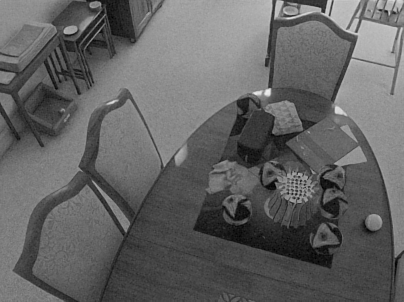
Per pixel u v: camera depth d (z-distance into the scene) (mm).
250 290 1413
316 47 1999
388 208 1602
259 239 1534
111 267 1481
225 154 1789
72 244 1391
